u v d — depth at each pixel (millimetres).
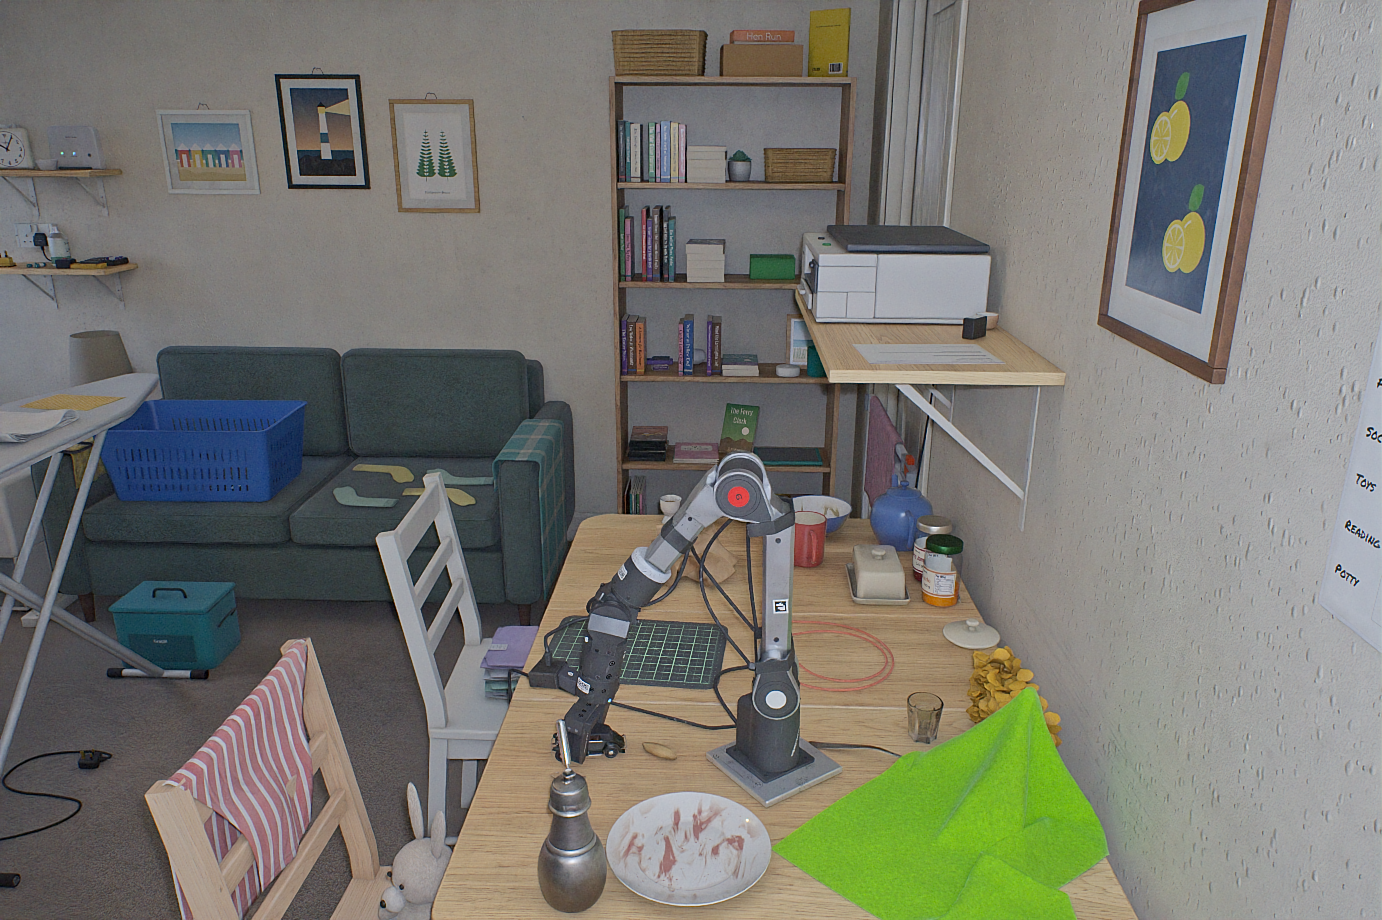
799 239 3630
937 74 2855
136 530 3184
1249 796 947
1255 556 943
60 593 3494
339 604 3496
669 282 3450
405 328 3815
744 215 3610
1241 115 968
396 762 2620
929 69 2959
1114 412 1291
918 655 1680
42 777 2551
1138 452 1214
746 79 3214
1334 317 827
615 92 3264
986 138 1958
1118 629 1266
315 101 3557
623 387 3673
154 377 2872
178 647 3034
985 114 1969
